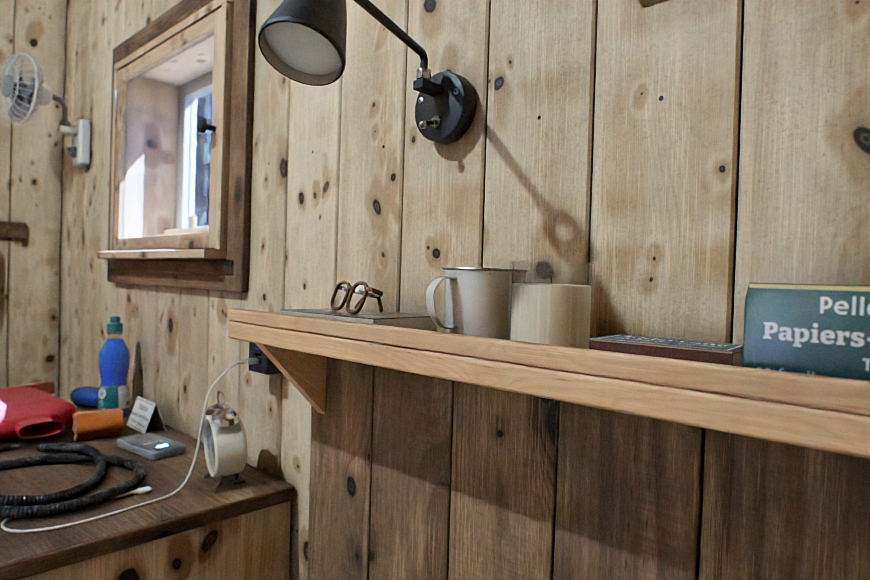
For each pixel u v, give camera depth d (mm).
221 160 1098
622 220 587
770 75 496
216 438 913
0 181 1777
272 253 1029
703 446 511
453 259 741
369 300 851
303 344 684
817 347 360
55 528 770
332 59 497
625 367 415
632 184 580
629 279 582
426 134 738
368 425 807
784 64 489
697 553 510
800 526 454
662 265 559
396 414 768
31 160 1834
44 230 1867
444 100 717
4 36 1769
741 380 363
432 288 591
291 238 990
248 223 1076
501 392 653
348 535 835
